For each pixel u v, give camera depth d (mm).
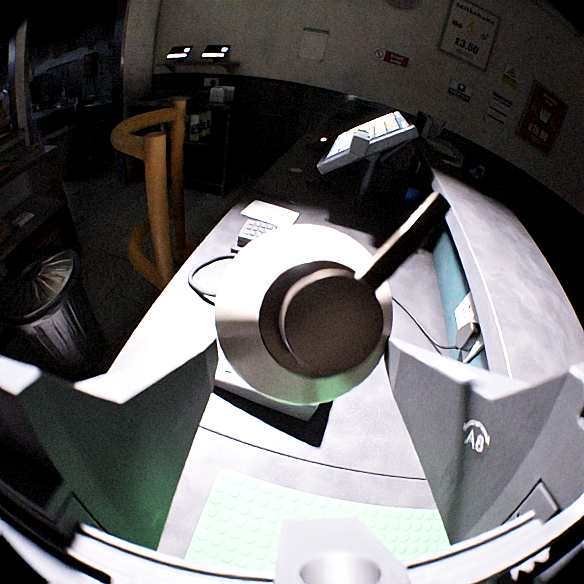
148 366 66
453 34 1365
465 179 739
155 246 1056
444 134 2033
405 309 648
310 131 2345
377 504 342
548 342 291
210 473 342
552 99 1358
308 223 834
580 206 1880
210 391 90
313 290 51
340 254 98
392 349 96
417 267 789
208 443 374
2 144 901
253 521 301
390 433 434
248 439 393
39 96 2227
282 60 1914
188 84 2174
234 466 358
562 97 1291
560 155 1676
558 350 284
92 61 1918
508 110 1648
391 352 97
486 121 1809
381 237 861
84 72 2005
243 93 2190
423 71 1705
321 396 99
